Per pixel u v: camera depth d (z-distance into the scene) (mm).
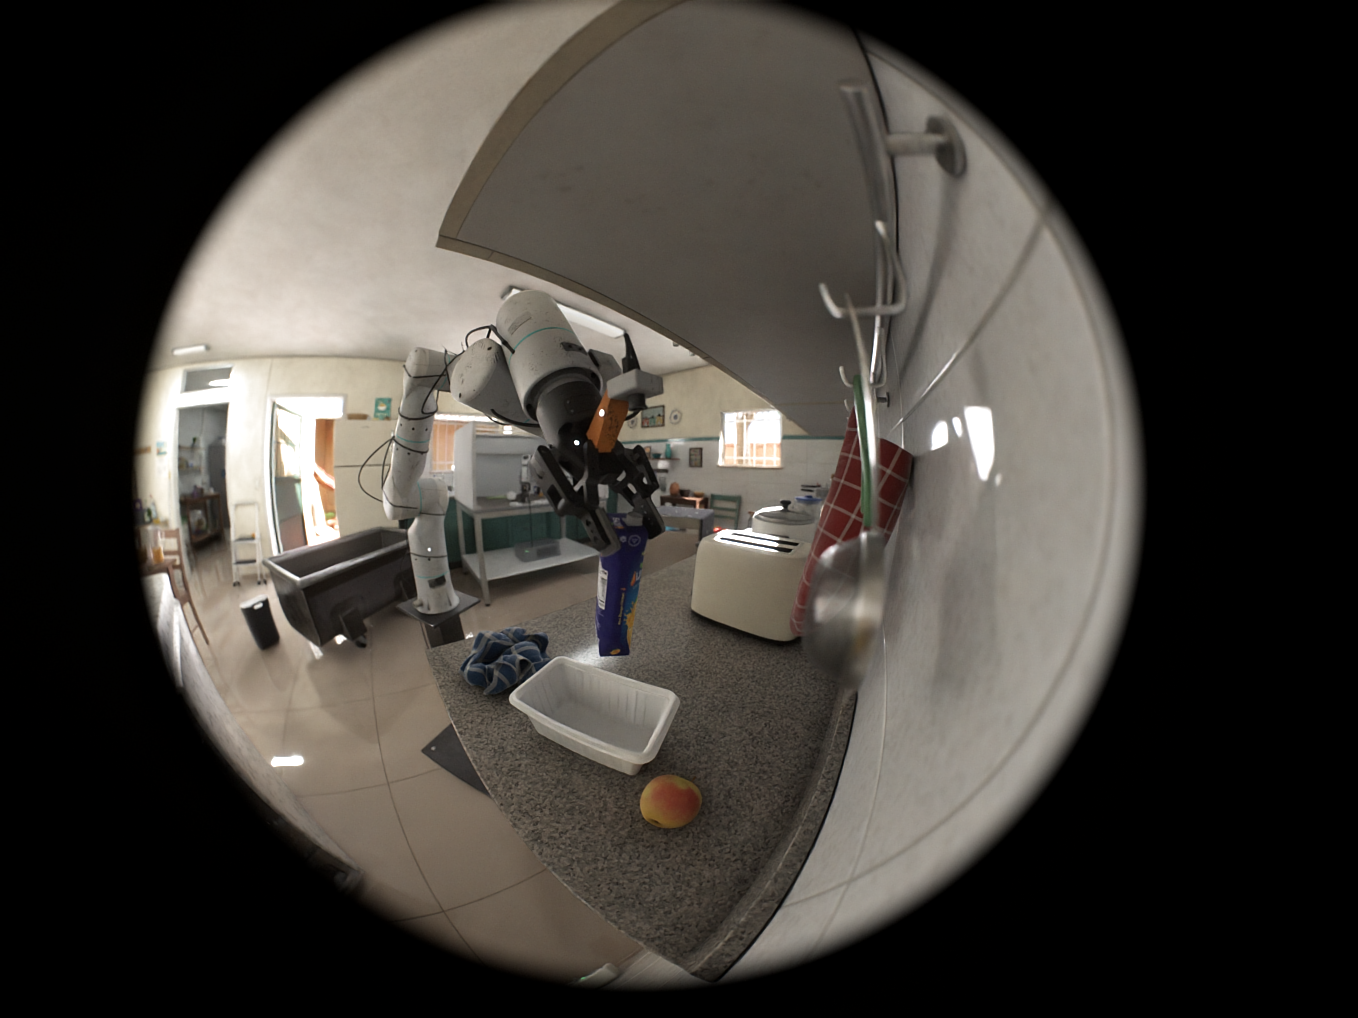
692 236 175
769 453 4577
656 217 155
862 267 160
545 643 453
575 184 118
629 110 60
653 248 194
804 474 2736
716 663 433
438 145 373
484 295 1677
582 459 251
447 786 516
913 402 192
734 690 358
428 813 356
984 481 66
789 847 73
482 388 313
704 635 529
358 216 512
